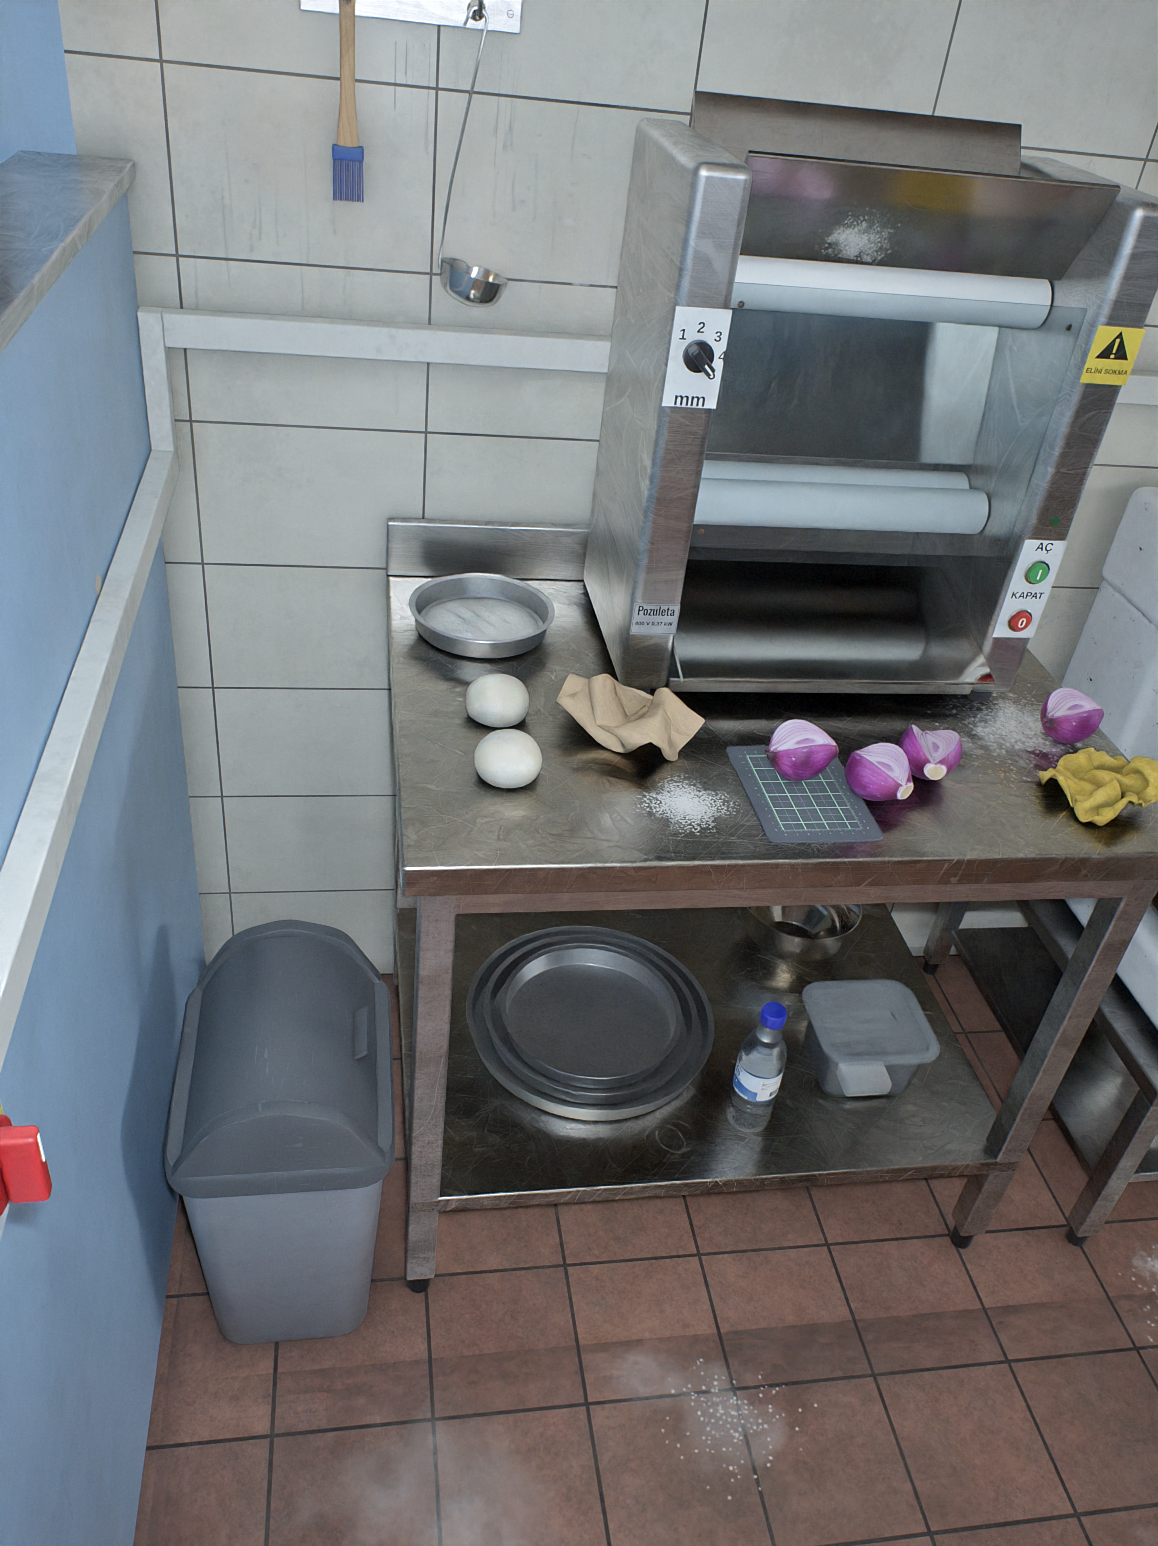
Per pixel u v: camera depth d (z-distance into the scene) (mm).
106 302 1263
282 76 1337
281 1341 1597
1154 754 1809
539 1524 1447
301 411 1556
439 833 1227
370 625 1752
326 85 1349
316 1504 1439
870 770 1311
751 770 1376
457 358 1519
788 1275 1754
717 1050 1803
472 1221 1773
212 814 1905
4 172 1236
